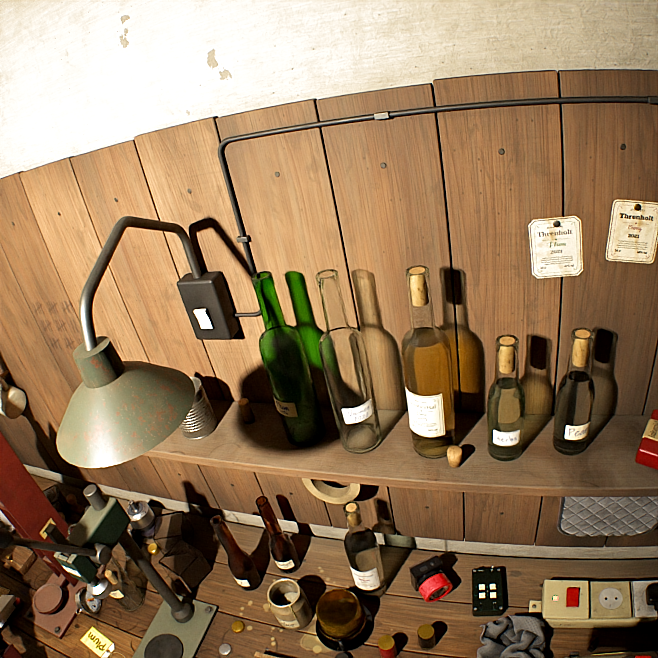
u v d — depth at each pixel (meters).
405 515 0.969
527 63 0.519
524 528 0.894
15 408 1.142
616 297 0.602
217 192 0.696
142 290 0.844
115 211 0.768
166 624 0.981
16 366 1.125
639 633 0.752
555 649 0.783
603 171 0.525
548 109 0.509
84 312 0.469
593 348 0.652
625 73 0.457
